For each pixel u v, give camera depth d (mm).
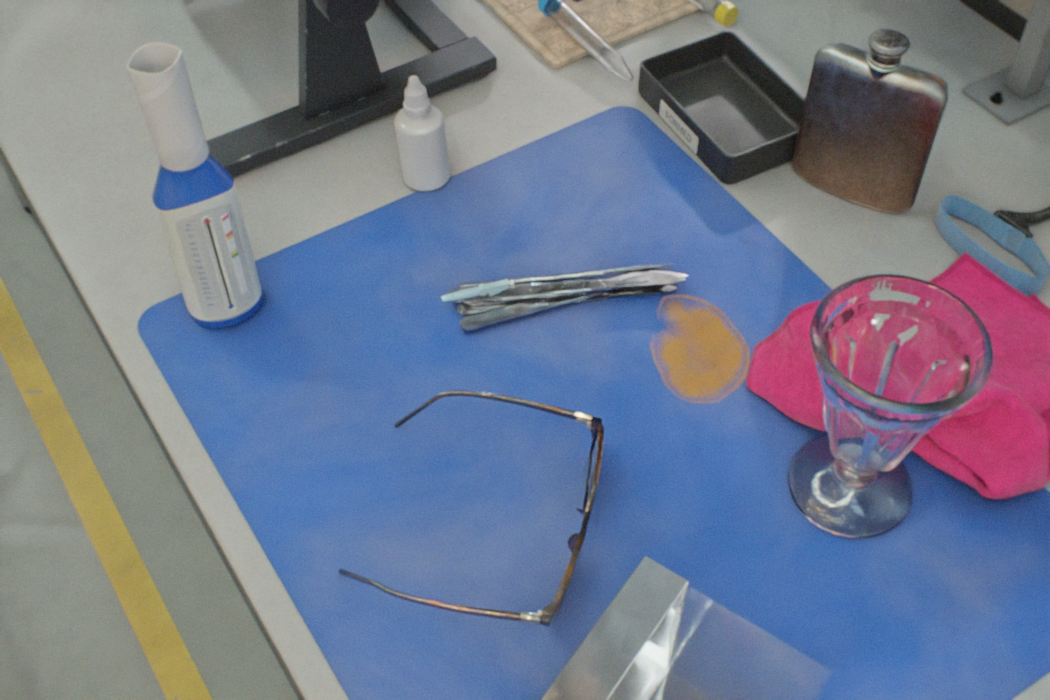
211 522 749
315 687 682
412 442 783
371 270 876
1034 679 680
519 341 834
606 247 889
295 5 1078
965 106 988
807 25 1056
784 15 1065
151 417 800
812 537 738
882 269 877
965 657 689
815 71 862
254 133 945
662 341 833
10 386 1953
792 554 730
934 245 892
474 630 701
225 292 816
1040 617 704
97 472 1849
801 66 1021
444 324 844
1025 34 958
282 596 717
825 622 703
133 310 856
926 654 690
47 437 1890
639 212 912
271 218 913
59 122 982
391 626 702
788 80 1010
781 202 920
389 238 896
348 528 743
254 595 718
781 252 885
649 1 1071
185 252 782
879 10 1069
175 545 1770
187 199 749
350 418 795
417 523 745
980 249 863
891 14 1066
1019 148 957
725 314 849
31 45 1044
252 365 823
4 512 1807
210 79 1015
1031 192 926
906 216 910
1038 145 959
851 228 903
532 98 997
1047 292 863
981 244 892
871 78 835
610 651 584
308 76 927
